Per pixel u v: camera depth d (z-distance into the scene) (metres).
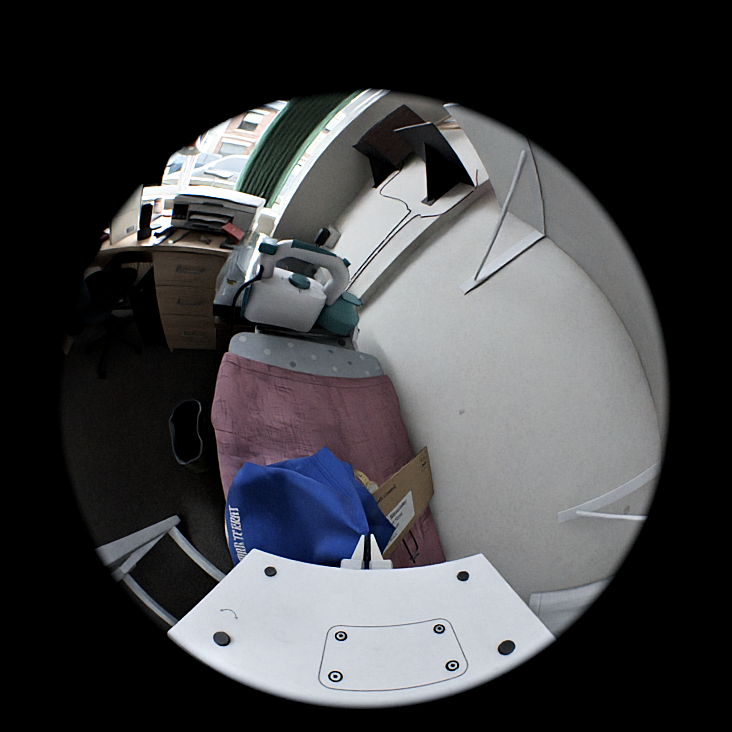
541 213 0.075
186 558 0.327
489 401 0.249
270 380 0.213
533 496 0.172
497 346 0.233
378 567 0.068
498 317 0.225
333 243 0.584
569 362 0.139
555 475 0.149
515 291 0.192
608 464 0.074
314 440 0.219
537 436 0.182
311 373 0.265
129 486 0.271
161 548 0.258
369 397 0.325
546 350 0.168
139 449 0.388
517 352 0.207
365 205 0.431
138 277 0.375
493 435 0.241
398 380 0.400
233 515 0.107
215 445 0.716
